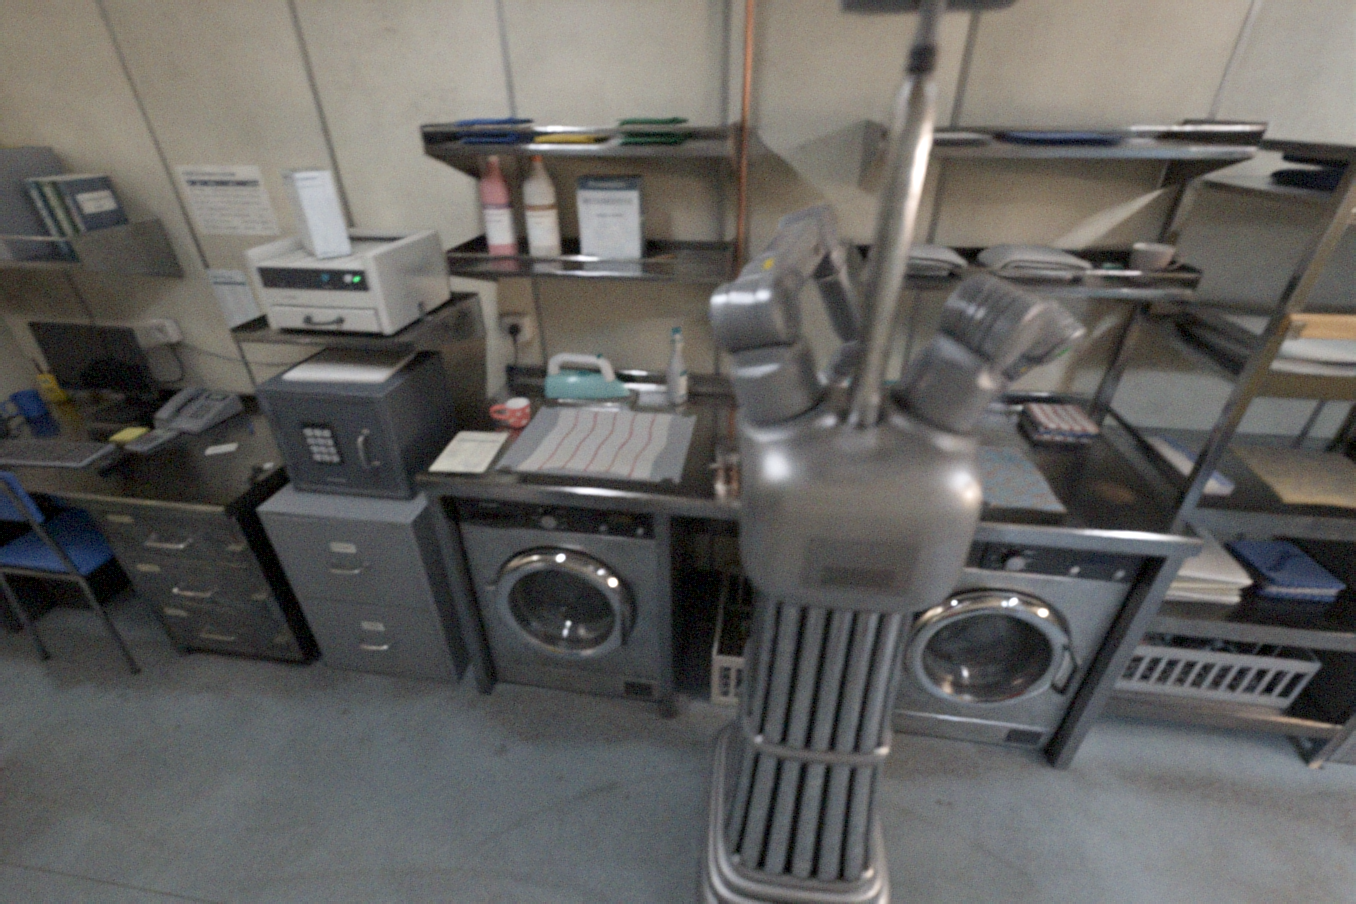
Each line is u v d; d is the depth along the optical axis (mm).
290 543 1842
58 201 1812
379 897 1535
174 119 1830
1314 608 1678
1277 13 1342
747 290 881
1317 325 1180
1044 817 1693
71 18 1726
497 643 1979
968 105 1514
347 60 1674
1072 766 1822
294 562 1885
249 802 1746
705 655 2195
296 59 1693
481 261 1693
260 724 1965
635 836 1658
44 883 1568
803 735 1165
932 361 897
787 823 1282
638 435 1734
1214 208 1548
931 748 1875
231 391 2326
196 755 1873
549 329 2002
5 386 2341
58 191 1810
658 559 1617
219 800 1752
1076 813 1702
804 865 1328
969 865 1589
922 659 1684
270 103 1764
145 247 1960
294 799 1752
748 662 1306
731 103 1589
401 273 1696
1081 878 1561
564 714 1988
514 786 1781
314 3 1615
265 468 1920
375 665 2102
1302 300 1182
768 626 1077
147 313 2209
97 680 2119
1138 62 1422
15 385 2373
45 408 2277
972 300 858
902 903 1515
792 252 975
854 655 1052
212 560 1901
